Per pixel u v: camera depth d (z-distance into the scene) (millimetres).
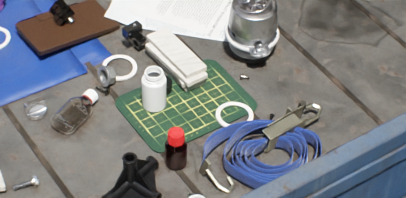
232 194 1801
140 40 2048
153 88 1894
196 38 2107
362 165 1409
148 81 1893
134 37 2054
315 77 2028
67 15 2083
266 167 1811
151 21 2139
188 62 1985
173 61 1988
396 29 2144
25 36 2049
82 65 2035
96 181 1816
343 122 1938
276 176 1794
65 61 2042
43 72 2017
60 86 1993
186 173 1835
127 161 1747
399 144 1436
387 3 2208
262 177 1793
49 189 1799
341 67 2052
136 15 2153
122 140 1891
